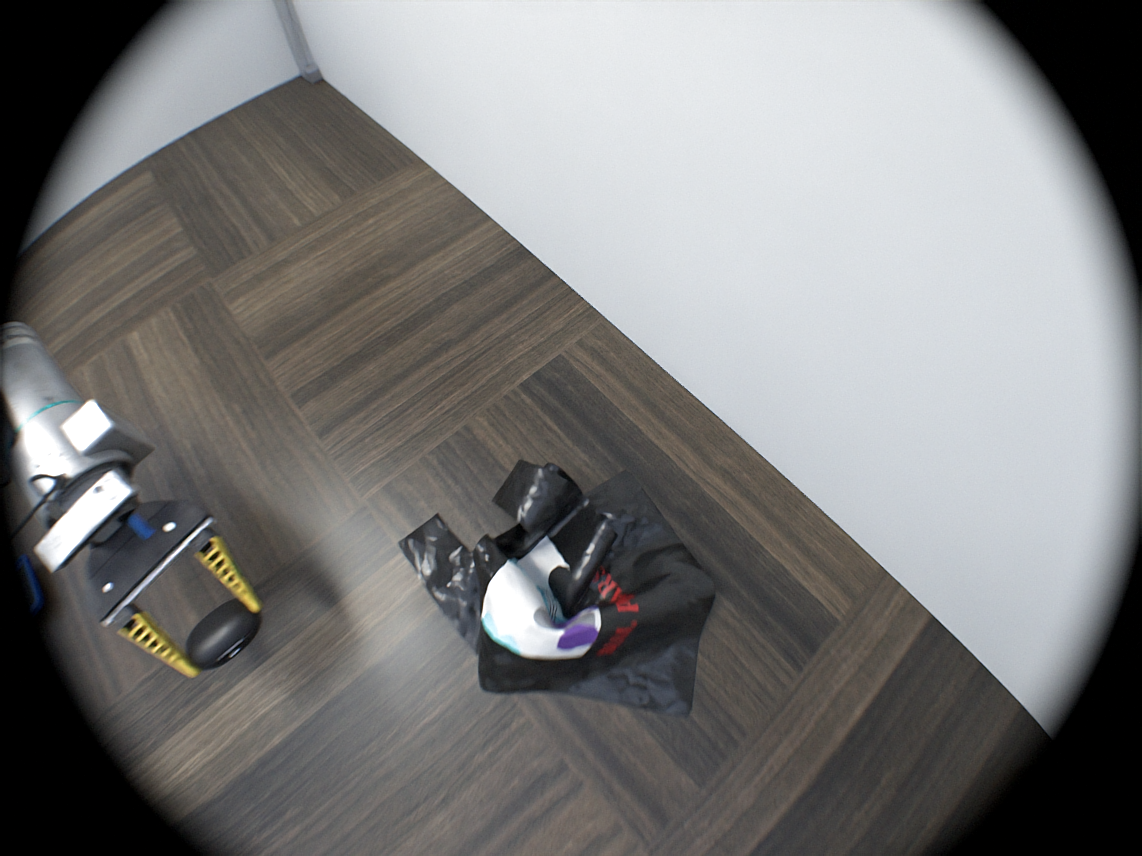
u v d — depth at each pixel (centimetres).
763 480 62.7
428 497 60.8
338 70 92.1
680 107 40.8
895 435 44.7
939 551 48.7
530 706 51.0
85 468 36.3
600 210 58.4
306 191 84.6
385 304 73.6
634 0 36.9
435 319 72.6
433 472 62.2
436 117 74.4
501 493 58.4
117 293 74.3
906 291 35.5
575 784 47.8
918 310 35.6
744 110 36.5
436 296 74.4
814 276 41.3
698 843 45.3
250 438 63.6
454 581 55.4
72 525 32.9
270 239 79.4
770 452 62.3
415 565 56.9
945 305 33.6
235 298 73.8
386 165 87.7
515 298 74.6
